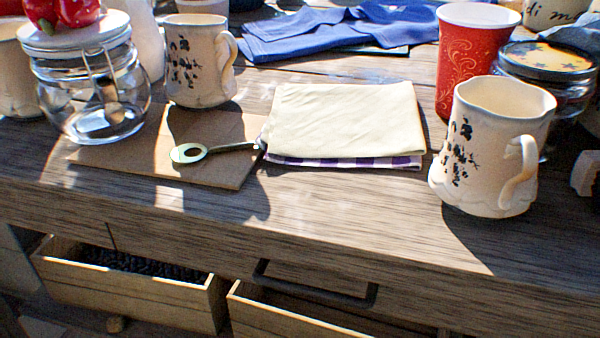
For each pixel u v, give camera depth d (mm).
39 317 974
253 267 470
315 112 482
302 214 359
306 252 344
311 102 502
